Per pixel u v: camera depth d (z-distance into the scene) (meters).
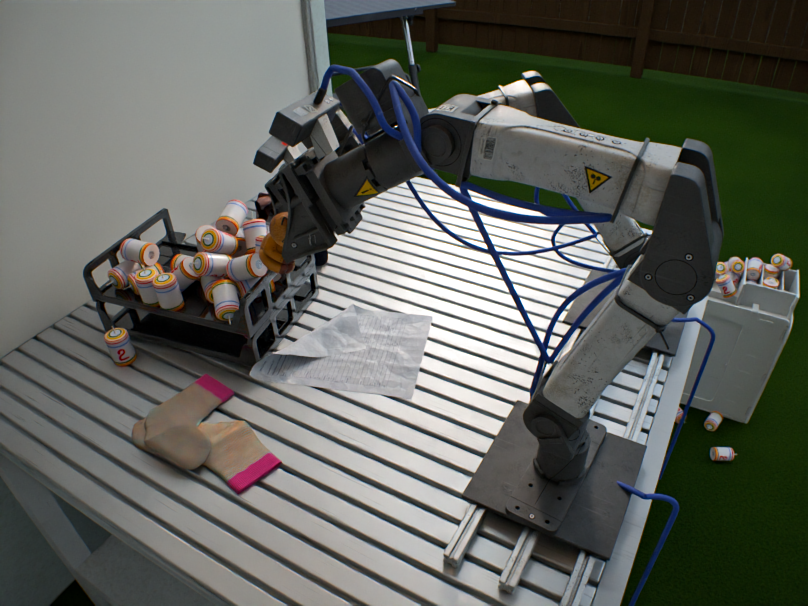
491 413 0.919
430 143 0.574
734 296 1.685
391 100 0.593
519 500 0.749
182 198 1.321
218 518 0.778
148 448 0.866
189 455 0.832
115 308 1.159
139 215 1.231
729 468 1.720
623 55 4.847
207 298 1.003
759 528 1.556
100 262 1.041
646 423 0.891
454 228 1.373
